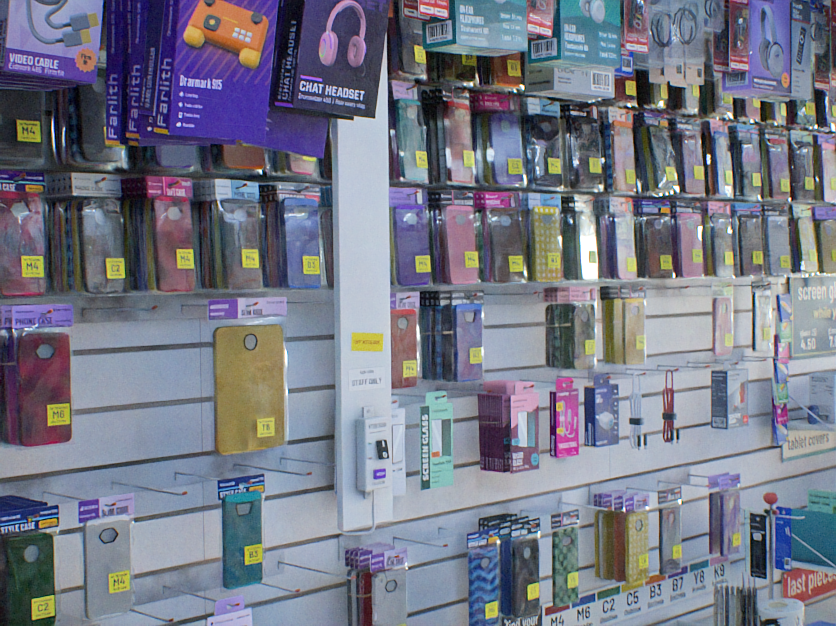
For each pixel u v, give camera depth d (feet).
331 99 5.996
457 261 8.462
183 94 5.356
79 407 7.251
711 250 10.619
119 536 6.682
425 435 8.533
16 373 6.380
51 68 5.014
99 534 6.600
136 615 7.536
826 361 13.129
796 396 12.727
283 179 8.226
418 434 9.109
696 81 9.203
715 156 10.545
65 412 6.443
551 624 10.135
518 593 9.200
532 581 9.304
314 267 7.606
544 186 9.051
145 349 7.592
